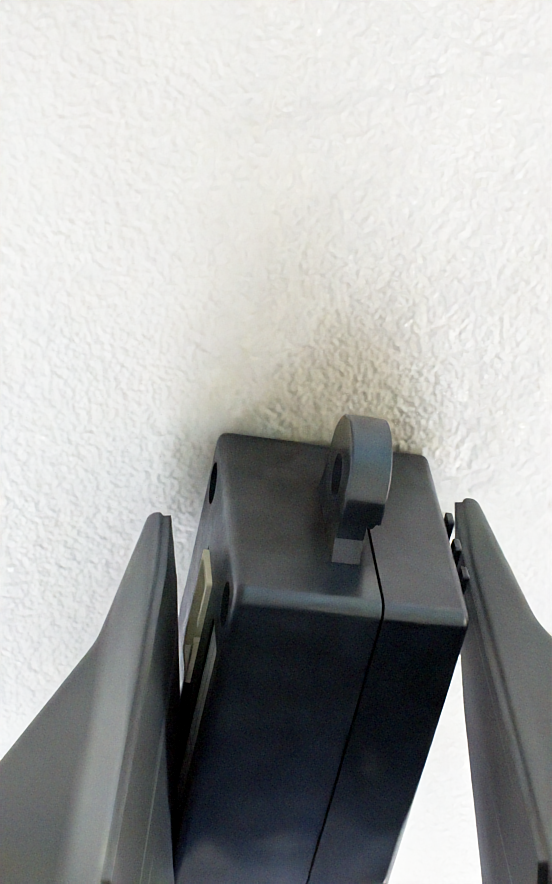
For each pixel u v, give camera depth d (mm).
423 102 249
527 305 265
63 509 274
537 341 268
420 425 272
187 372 265
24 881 209
